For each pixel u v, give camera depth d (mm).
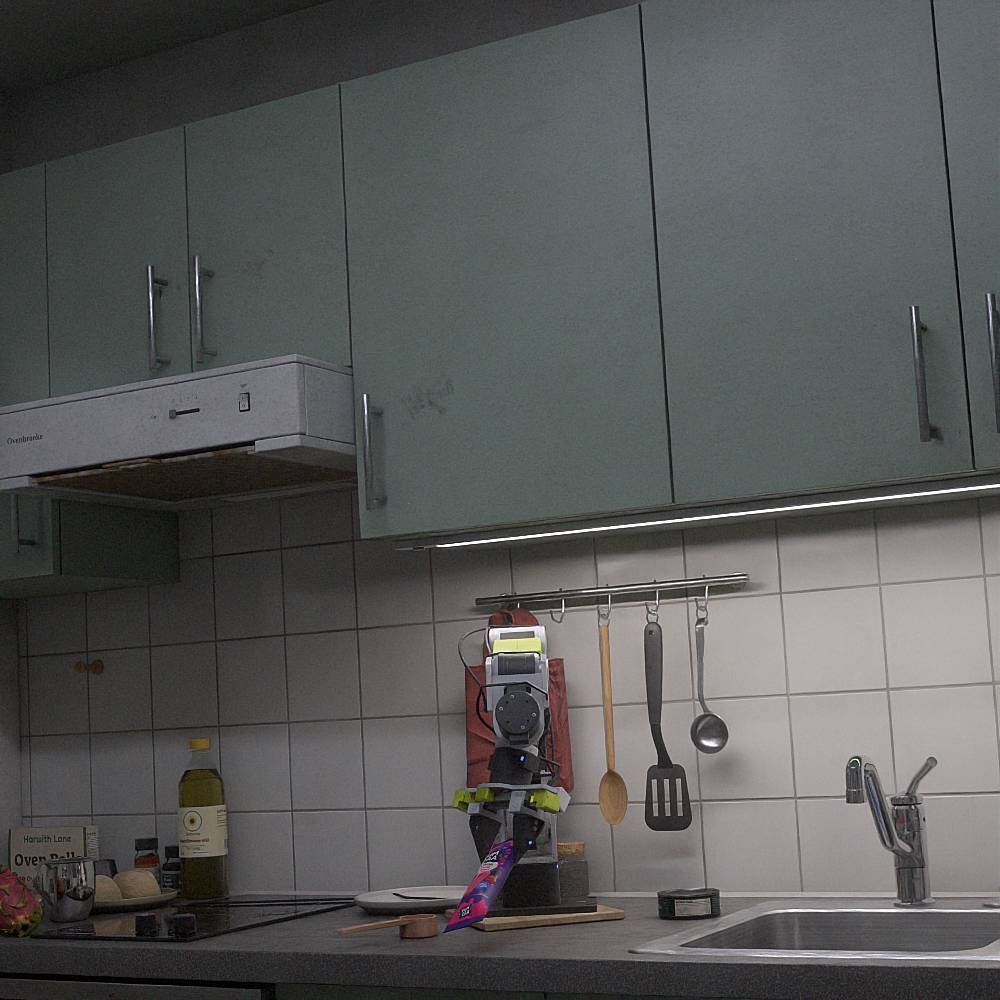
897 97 2211
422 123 2563
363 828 2898
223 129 2747
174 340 2762
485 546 2763
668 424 2338
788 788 2545
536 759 2262
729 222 2311
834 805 2509
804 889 2521
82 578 2946
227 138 2742
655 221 2374
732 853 2579
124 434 2617
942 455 2148
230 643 3063
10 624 3300
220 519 3095
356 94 2626
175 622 3127
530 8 2875
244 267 2704
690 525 2608
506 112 2494
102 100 3327
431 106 2558
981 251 2143
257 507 3057
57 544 2866
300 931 2428
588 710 2713
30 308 2921
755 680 2583
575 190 2429
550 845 2727
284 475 2765
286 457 2555
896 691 2478
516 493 2437
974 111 2161
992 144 2147
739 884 2570
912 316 2135
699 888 2402
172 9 3074
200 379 2555
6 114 3433
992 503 2432
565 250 2429
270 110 2704
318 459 2592
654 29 2388
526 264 2458
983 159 2151
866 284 2212
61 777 3231
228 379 2528
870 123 2226
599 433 2381
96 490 2817
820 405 2230
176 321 2763
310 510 3001
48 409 2696
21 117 3430
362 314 2589
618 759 2681
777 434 2255
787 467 2245
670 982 1960
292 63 3109
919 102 2196
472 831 2281
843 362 2219
